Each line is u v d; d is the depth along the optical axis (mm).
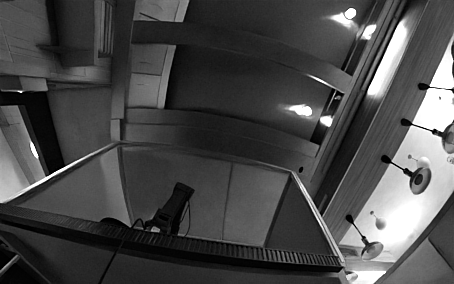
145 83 709
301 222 918
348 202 2053
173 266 319
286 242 1094
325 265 445
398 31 718
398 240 3705
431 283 647
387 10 433
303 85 1293
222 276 375
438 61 752
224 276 376
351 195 1982
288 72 1172
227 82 1133
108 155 579
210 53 863
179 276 401
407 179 2421
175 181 1630
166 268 319
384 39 863
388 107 1234
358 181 1852
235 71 1070
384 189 2498
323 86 1318
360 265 3277
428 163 1740
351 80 956
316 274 464
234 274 377
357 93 1412
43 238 135
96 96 593
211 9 519
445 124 1674
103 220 454
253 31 791
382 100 1180
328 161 1985
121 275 349
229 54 924
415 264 762
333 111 1293
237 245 382
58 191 271
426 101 1429
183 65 863
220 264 368
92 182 500
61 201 298
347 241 3254
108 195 686
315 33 868
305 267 429
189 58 832
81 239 206
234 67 1037
